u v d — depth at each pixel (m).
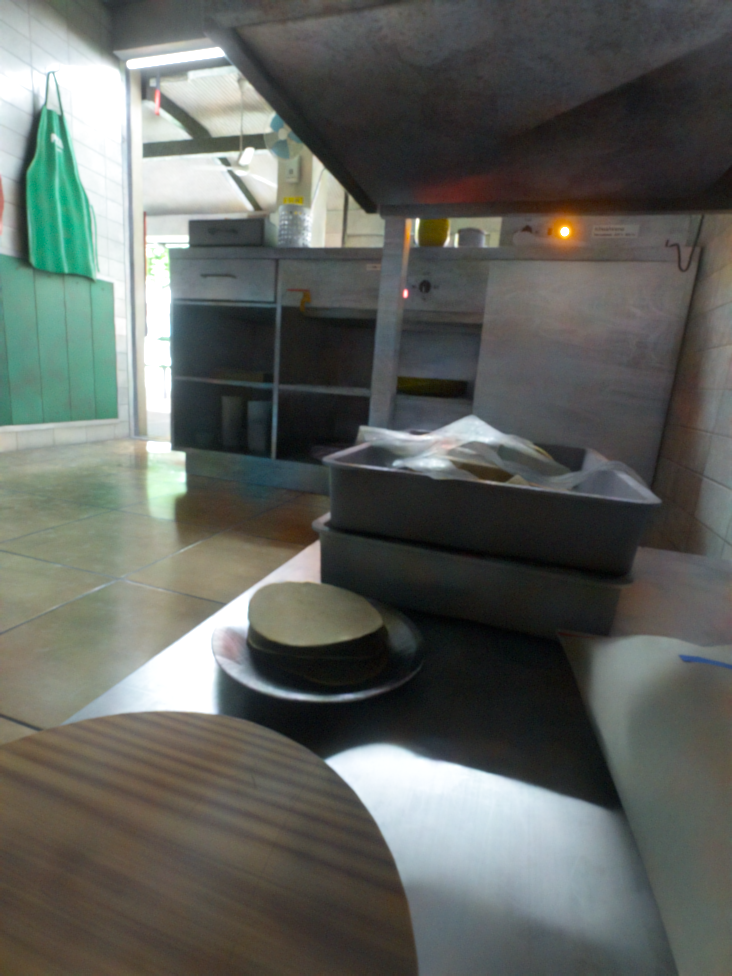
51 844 0.206
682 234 1.449
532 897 0.234
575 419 1.576
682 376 1.406
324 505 1.795
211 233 1.822
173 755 0.259
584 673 0.344
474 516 0.476
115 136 2.622
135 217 2.828
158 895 0.190
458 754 0.323
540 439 1.620
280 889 0.196
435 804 0.283
